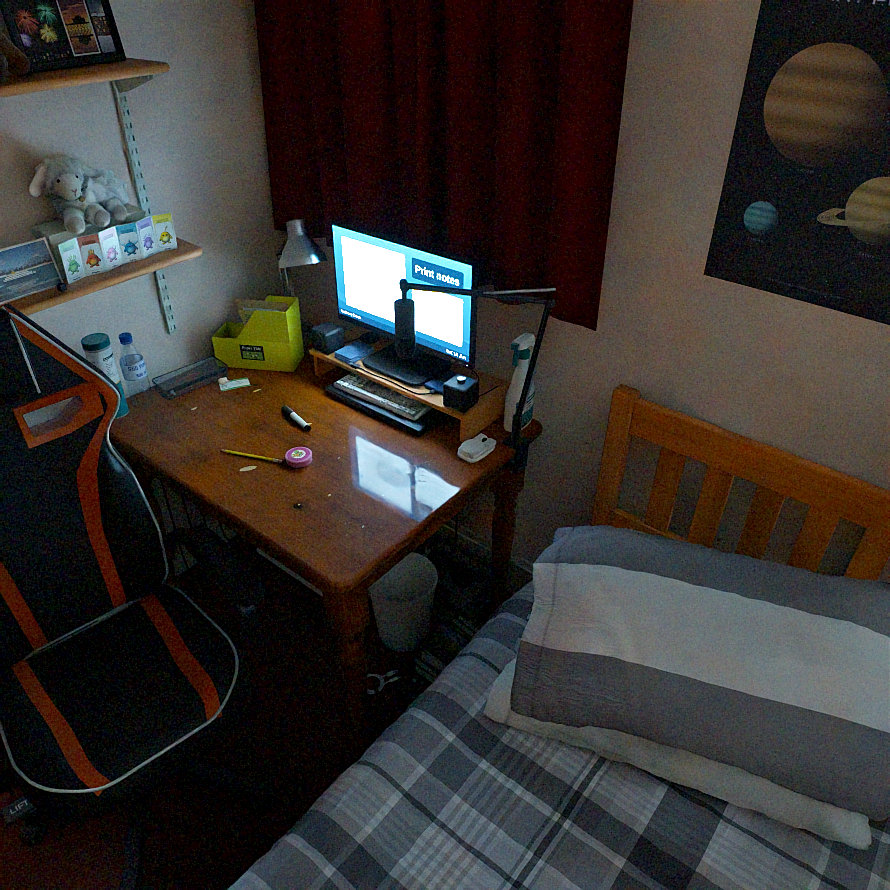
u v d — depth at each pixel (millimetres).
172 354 2182
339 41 1721
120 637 1713
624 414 1736
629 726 1259
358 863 1208
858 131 1233
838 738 1148
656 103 1435
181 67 1860
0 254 1582
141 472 2069
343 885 1173
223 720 1541
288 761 1938
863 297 1354
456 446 1871
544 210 1684
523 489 2208
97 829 1770
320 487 1727
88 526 1661
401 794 1305
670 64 1383
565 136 1490
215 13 1875
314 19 1780
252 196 2197
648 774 1358
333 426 1942
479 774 1348
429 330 1880
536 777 1349
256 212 2232
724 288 1523
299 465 1784
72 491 1621
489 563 2396
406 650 2240
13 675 1564
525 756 1381
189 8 1814
